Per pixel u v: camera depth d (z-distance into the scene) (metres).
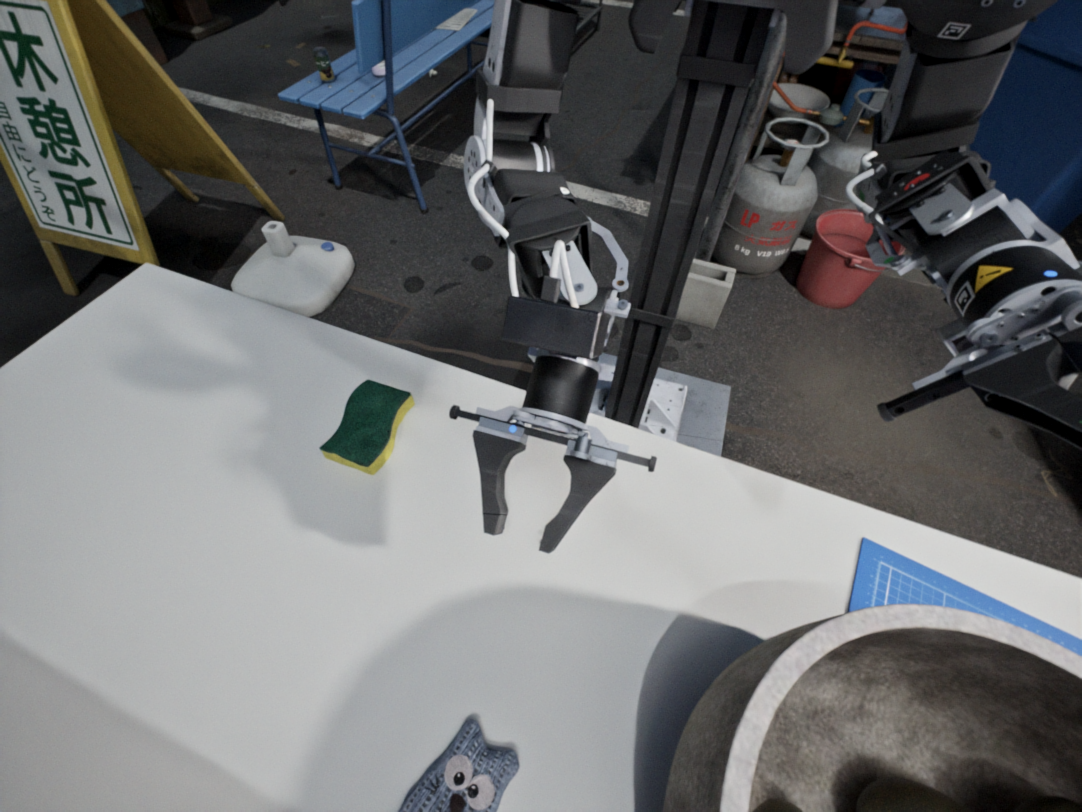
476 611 0.488
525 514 0.549
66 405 0.630
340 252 1.831
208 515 0.544
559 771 0.414
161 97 1.559
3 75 1.362
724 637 0.476
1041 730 0.352
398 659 0.463
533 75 0.450
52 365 0.668
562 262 0.353
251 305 0.740
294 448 0.596
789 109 2.211
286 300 1.688
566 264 0.354
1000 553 0.528
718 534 0.537
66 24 1.229
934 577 0.509
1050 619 0.489
